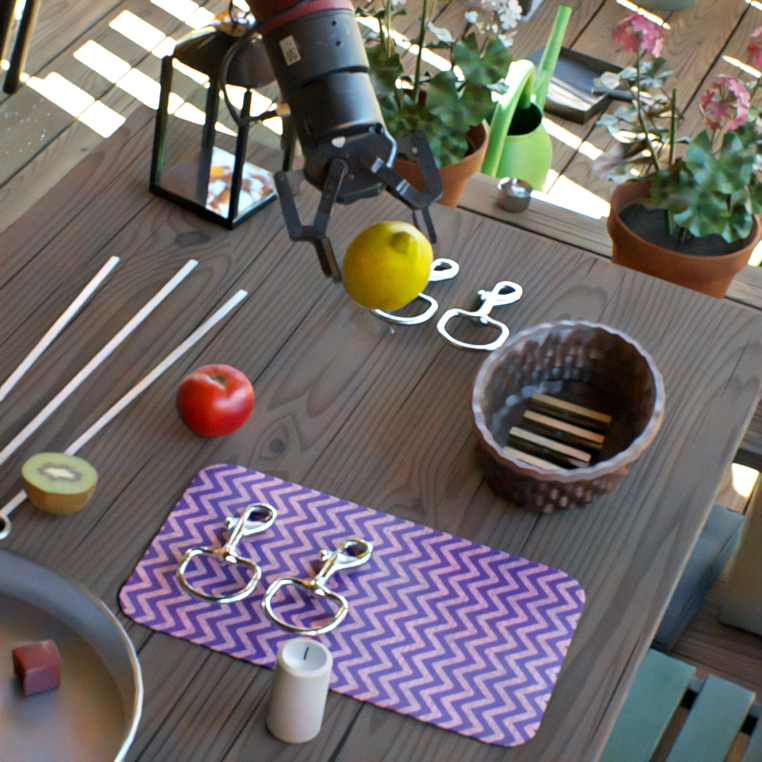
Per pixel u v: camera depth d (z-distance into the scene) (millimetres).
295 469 1863
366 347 2017
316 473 1862
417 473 1882
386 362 2003
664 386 2035
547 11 4240
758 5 4393
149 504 1800
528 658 1717
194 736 1604
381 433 1919
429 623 1732
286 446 1885
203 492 1819
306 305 2056
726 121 3994
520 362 1960
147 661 1658
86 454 1839
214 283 2063
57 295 2012
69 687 1621
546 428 1939
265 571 1753
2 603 1680
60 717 1596
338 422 1922
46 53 3839
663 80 2355
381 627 1721
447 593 1763
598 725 1672
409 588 1761
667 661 2184
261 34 1934
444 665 1697
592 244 2624
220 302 2040
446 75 2398
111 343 1962
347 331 2032
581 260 2185
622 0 4324
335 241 2149
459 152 2440
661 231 2449
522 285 2134
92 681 1629
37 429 1856
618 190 2457
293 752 1605
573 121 3911
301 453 1881
